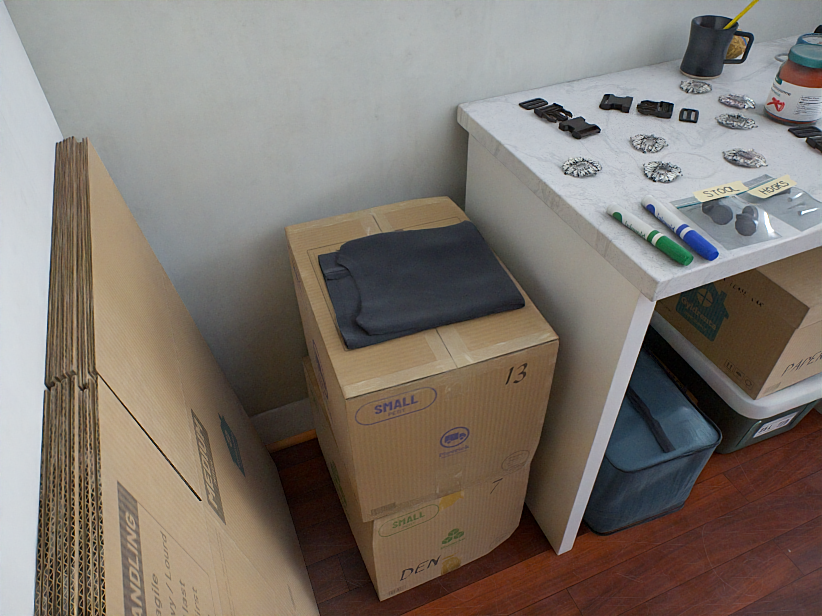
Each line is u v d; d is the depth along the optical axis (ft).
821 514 4.343
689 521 4.328
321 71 3.179
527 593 3.986
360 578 4.085
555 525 4.054
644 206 2.731
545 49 3.616
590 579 4.043
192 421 2.547
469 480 3.342
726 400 4.245
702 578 4.030
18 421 1.398
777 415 4.447
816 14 4.287
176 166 3.197
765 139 3.195
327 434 3.918
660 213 2.638
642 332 2.752
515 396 2.958
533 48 3.581
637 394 4.115
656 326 4.777
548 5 3.445
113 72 2.808
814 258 3.805
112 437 1.581
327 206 3.714
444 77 3.475
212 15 2.818
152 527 1.612
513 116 3.469
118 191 2.913
